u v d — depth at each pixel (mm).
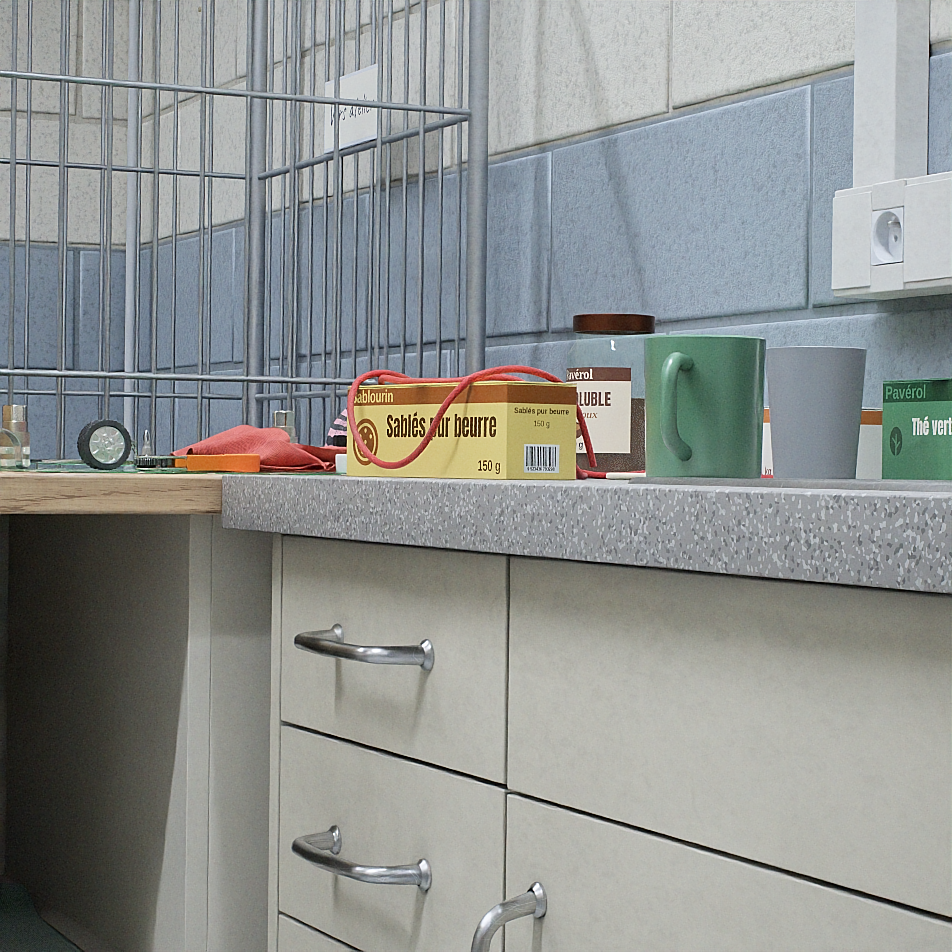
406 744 1564
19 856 2237
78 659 2066
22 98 3890
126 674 1941
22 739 2231
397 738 1577
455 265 2666
